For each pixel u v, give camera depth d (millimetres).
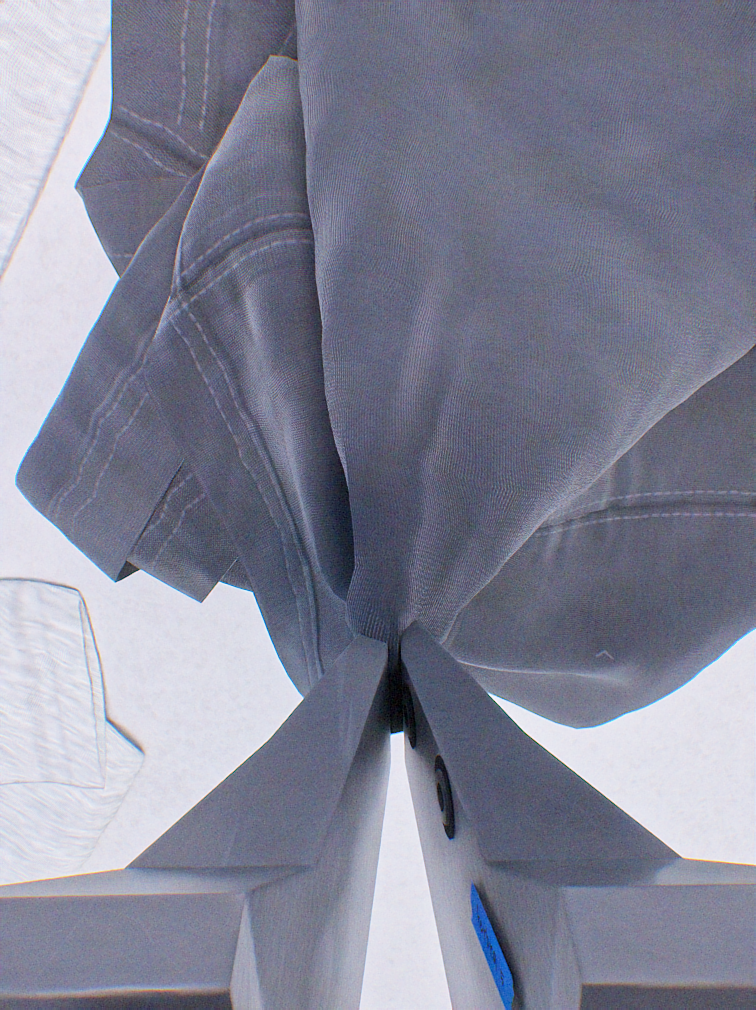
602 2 158
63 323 205
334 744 88
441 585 123
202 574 194
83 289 201
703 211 155
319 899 71
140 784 264
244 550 178
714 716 243
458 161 150
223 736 254
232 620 237
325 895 73
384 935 286
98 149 187
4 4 176
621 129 158
